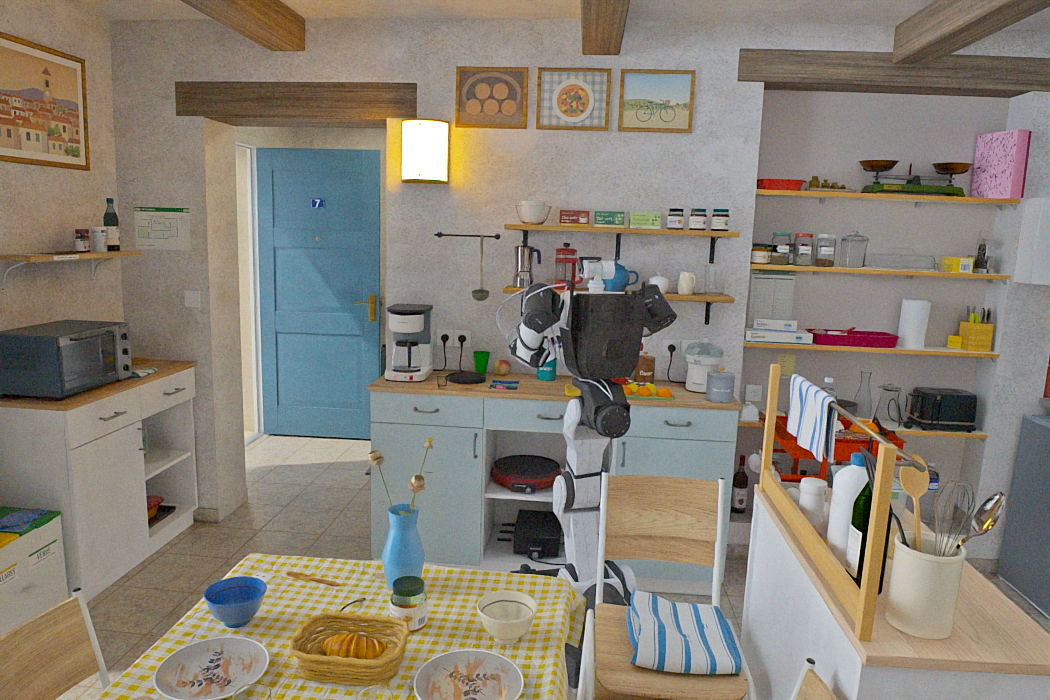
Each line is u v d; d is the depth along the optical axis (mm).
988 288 3405
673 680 1732
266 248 5121
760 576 1915
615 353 2523
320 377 5260
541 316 2424
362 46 3327
